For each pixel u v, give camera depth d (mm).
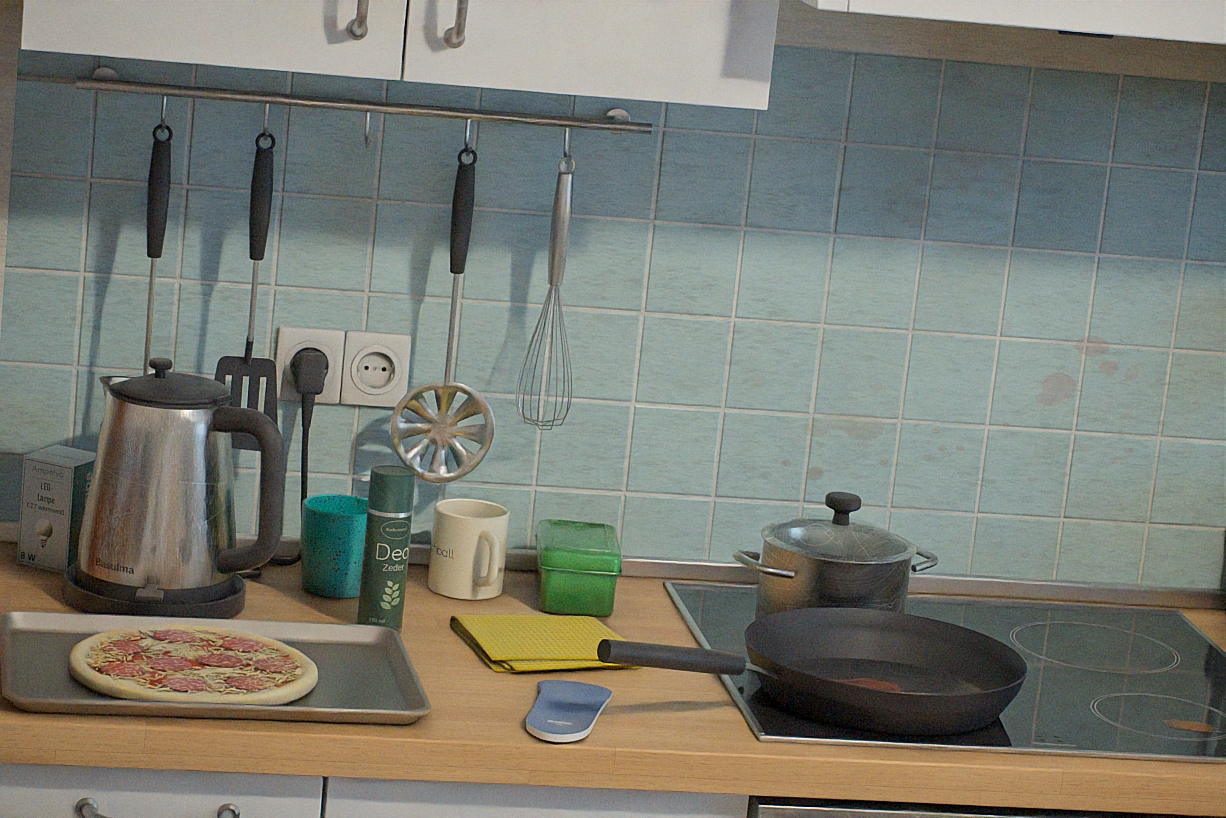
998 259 3649
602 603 3471
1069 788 3147
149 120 3467
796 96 3571
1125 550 3750
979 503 3709
